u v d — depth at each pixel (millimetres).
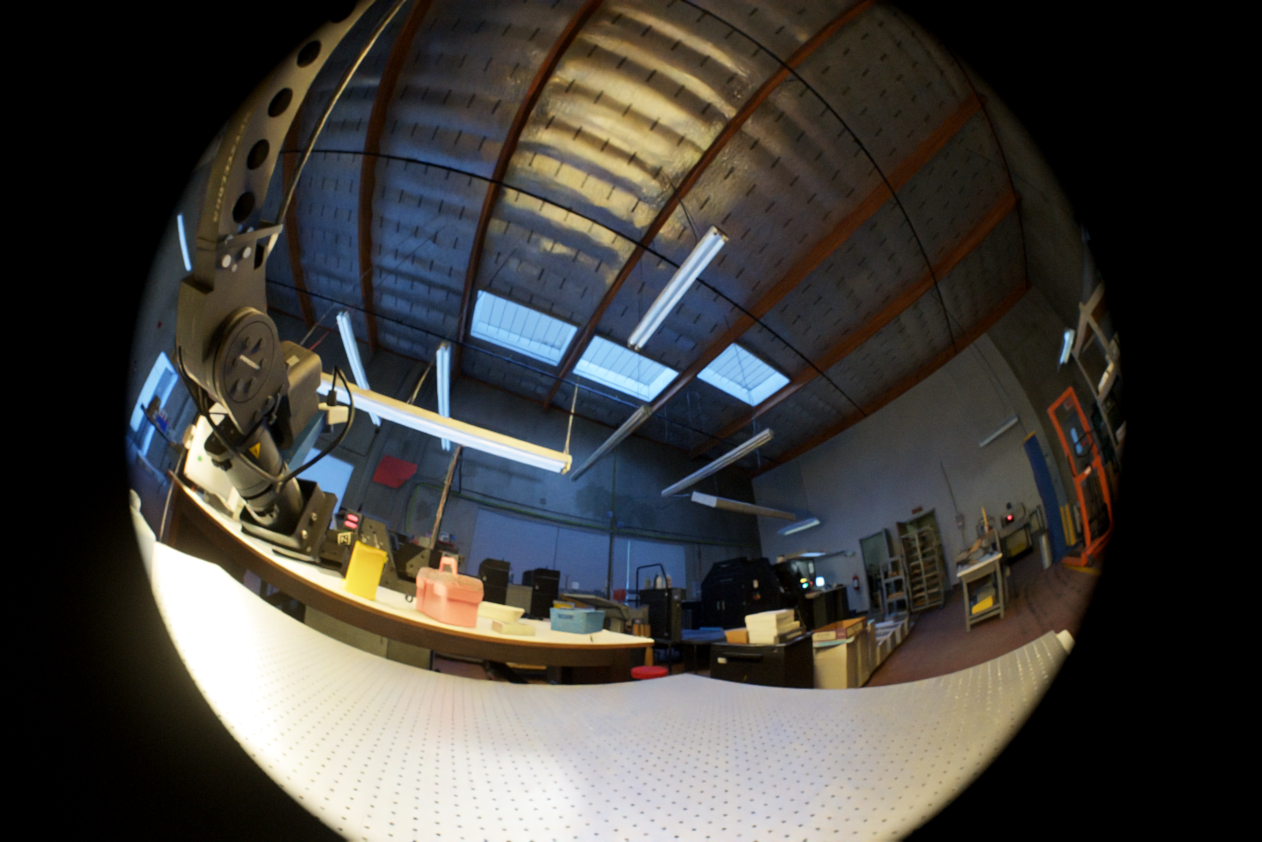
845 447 7559
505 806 128
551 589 3657
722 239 1680
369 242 3556
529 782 199
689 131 2643
